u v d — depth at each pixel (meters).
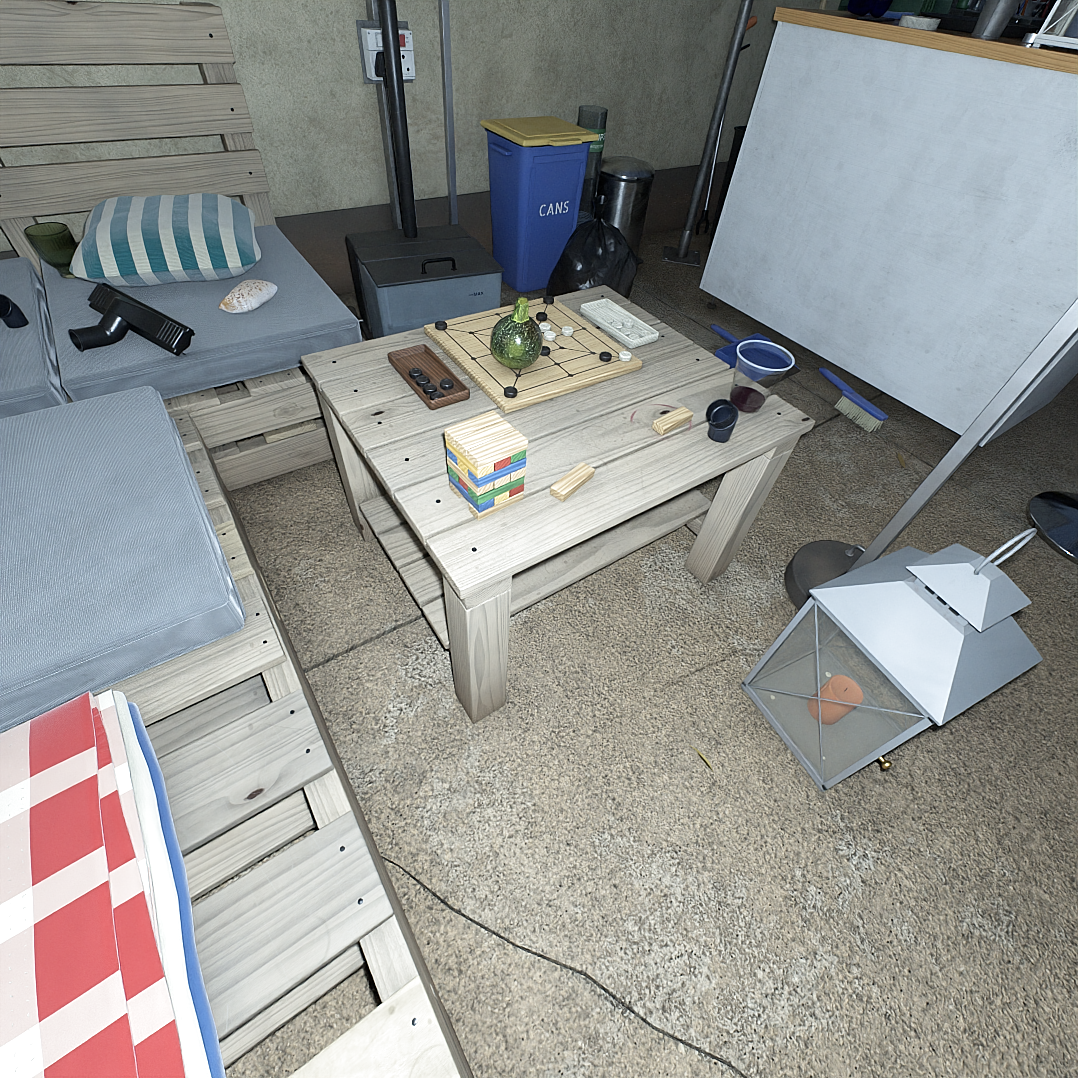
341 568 1.174
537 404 0.889
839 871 0.850
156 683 0.700
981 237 1.368
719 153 2.636
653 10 2.014
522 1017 0.708
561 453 0.809
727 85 2.044
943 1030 0.730
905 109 1.396
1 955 0.450
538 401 0.887
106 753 0.563
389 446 0.790
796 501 1.432
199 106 1.326
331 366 0.919
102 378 1.006
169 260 1.166
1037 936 0.811
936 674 0.694
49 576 0.699
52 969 0.446
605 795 0.900
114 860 0.502
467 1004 0.712
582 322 1.059
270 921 0.544
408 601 1.130
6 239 1.451
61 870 0.491
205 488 0.940
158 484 0.823
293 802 0.739
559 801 0.889
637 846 0.853
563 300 1.155
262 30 1.465
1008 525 1.431
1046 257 1.283
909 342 1.595
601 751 0.949
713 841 0.866
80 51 1.165
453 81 1.798
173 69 1.419
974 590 0.675
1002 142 1.270
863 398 1.691
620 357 0.970
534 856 0.833
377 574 1.171
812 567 1.206
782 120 1.652
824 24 1.463
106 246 1.128
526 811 0.875
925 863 0.867
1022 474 1.587
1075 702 1.086
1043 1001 0.759
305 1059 0.667
